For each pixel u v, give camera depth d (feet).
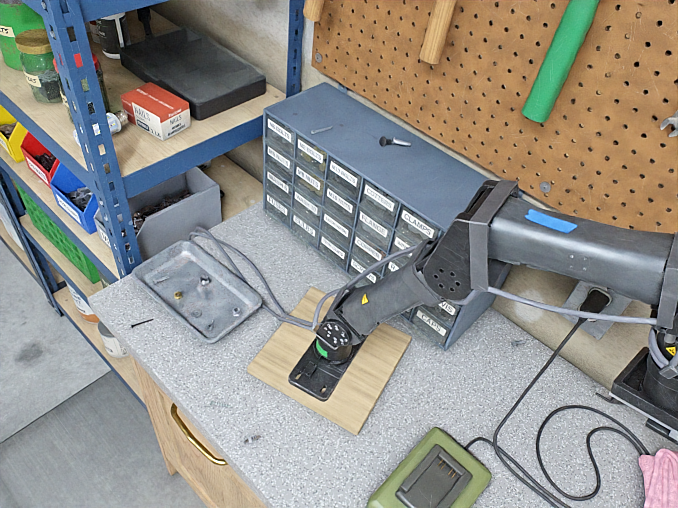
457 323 2.989
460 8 2.567
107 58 3.898
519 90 2.558
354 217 3.254
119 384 6.054
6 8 3.359
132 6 2.517
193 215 3.943
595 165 2.480
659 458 2.794
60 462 5.417
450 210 2.801
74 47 2.411
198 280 3.375
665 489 2.676
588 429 2.970
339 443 2.767
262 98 3.753
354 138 3.150
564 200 2.679
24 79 3.605
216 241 3.604
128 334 3.073
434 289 2.081
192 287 3.333
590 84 2.318
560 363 3.250
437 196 2.868
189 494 5.339
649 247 1.614
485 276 1.850
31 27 3.482
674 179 2.270
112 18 3.683
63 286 6.599
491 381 3.114
